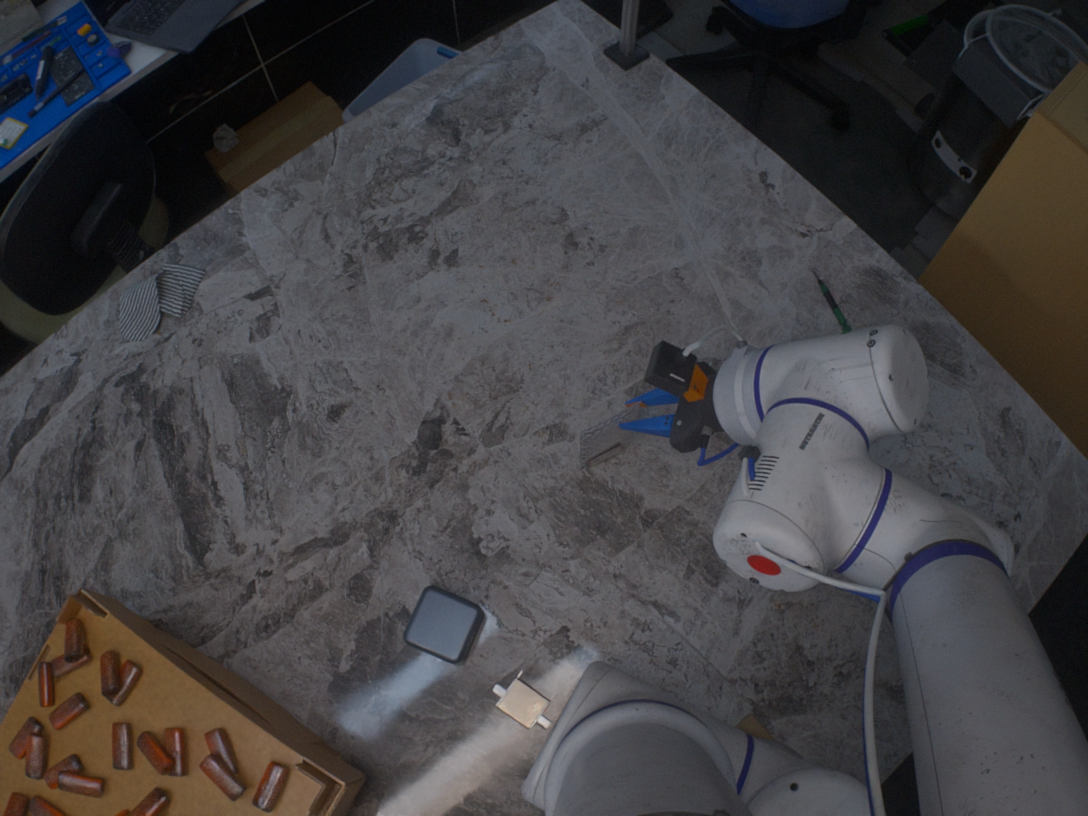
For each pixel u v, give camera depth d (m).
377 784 0.907
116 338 1.136
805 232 1.189
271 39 1.804
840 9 1.777
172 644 0.894
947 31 1.735
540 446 1.066
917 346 0.677
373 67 2.130
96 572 1.002
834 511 0.609
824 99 2.093
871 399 0.644
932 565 0.530
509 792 0.904
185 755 0.762
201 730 0.773
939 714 0.378
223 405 1.093
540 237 1.187
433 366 1.111
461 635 0.935
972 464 1.048
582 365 1.109
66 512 1.034
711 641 0.969
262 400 1.095
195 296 1.160
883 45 2.312
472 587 0.998
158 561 1.009
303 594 0.995
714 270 1.164
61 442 1.074
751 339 1.121
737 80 2.236
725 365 0.784
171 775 0.741
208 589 0.996
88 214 1.161
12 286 1.102
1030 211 1.245
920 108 2.065
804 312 1.137
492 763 0.917
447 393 1.095
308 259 1.179
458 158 1.245
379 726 0.933
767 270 1.163
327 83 2.057
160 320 1.146
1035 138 1.134
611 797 0.360
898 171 2.114
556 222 1.197
